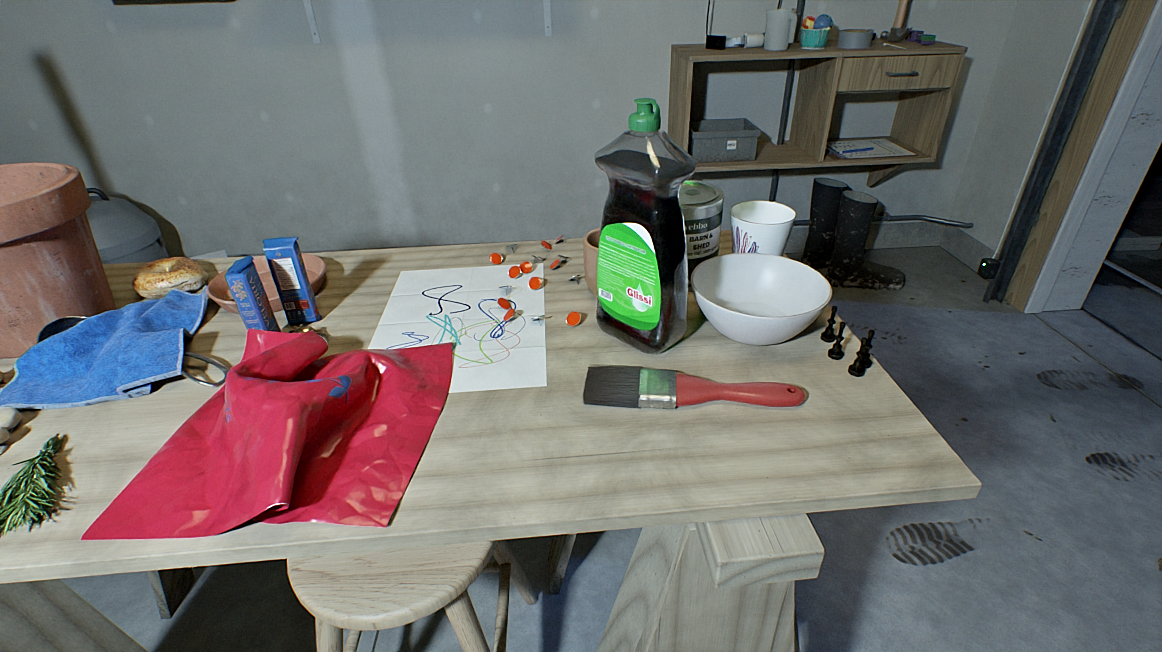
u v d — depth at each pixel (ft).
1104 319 6.769
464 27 6.620
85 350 2.170
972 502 4.563
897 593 3.928
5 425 1.859
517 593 3.983
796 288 2.369
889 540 4.283
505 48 6.763
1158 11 5.223
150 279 2.560
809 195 7.993
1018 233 6.679
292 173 7.338
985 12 6.930
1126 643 3.616
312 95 6.879
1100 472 4.798
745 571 1.533
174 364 2.052
